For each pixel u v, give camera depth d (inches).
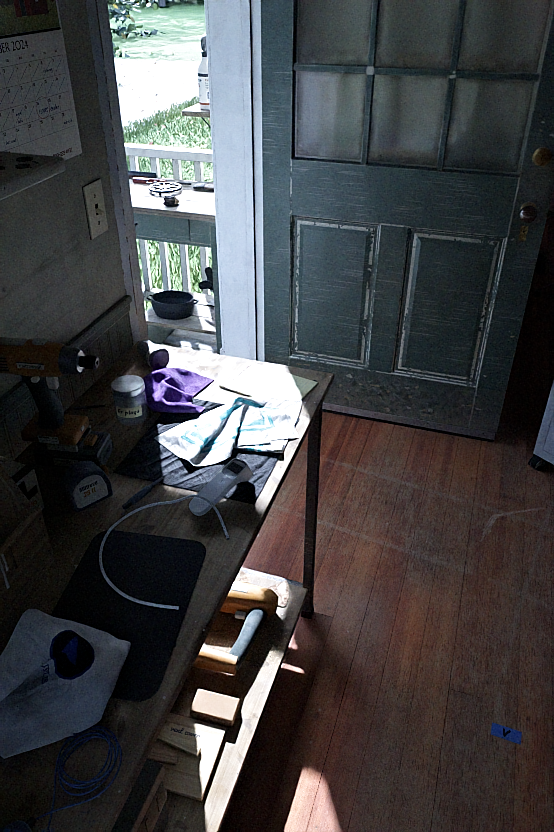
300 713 70.25
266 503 47.46
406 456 106.08
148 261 141.08
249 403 57.30
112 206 60.81
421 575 85.80
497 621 79.87
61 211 53.81
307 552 74.06
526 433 111.09
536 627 79.15
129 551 43.49
